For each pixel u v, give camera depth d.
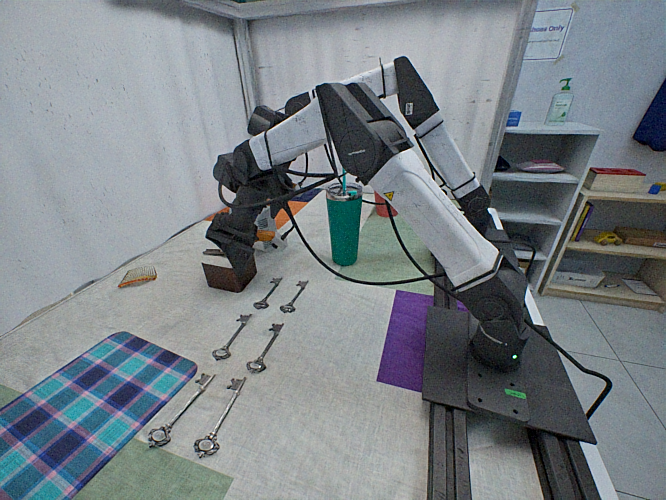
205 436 0.386
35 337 0.559
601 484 0.337
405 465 0.356
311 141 0.427
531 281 1.762
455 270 0.379
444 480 0.308
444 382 0.402
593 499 0.291
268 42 1.091
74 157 0.649
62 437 0.393
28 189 0.587
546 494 0.318
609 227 1.715
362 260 0.776
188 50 0.903
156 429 0.396
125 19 0.720
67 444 0.385
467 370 0.412
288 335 0.547
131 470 0.359
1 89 0.527
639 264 1.767
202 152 1.009
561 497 0.293
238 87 1.148
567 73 1.446
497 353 0.393
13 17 0.529
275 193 0.663
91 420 0.413
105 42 0.674
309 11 0.968
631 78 1.390
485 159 1.019
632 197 1.376
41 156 0.592
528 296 0.634
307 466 0.358
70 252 0.675
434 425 0.357
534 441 0.362
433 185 0.376
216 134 1.070
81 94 0.646
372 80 0.580
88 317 0.605
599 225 1.724
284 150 0.466
